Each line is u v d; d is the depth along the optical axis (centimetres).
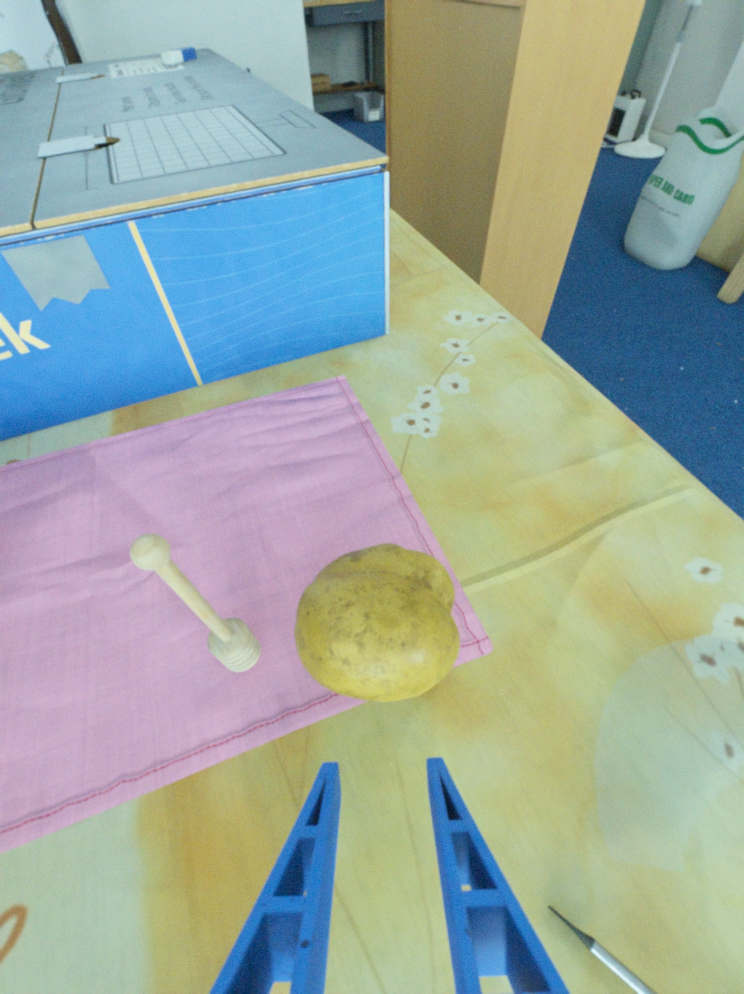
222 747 19.8
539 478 28.9
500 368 36.2
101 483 30.2
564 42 94.3
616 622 22.7
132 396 34.9
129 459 31.6
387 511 27.7
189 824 18.2
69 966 15.7
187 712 20.8
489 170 117.4
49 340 29.6
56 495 29.7
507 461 29.9
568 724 19.9
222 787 19.0
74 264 27.0
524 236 126.8
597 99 104.6
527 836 17.5
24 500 29.6
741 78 264.7
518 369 35.9
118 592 24.9
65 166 31.5
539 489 28.3
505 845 17.3
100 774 19.4
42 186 28.8
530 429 31.7
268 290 32.9
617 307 179.7
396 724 20.2
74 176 29.8
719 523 25.8
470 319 40.9
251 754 19.7
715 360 155.4
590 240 219.6
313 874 7.5
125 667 22.3
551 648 22.0
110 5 99.5
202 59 62.7
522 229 125.0
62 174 30.3
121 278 28.5
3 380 30.3
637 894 16.2
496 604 23.6
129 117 40.7
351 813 18.2
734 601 22.9
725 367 152.7
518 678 21.2
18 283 26.6
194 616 23.8
